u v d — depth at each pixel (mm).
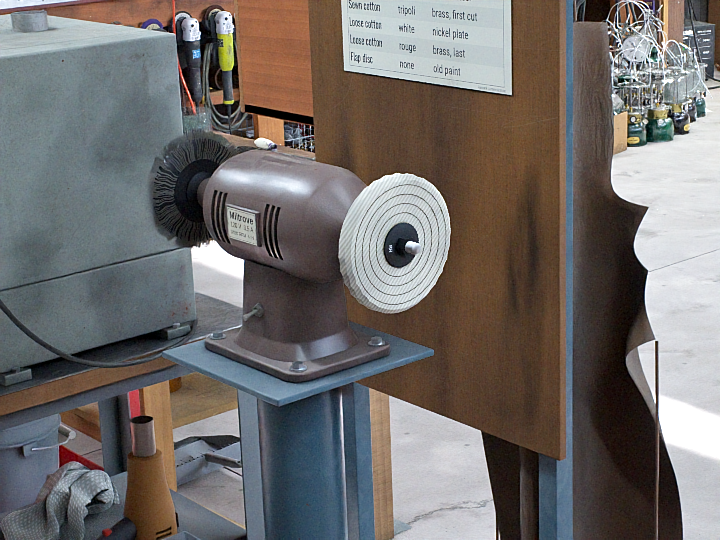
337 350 1749
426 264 1637
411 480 3648
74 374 2105
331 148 2012
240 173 1735
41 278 2077
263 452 1807
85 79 2062
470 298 1863
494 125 1767
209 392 3423
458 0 1768
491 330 1846
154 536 2366
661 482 1951
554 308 1755
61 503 2478
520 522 1908
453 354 1910
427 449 3824
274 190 1678
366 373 1719
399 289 1619
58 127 2049
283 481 1794
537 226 1748
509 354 1830
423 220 1622
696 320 4714
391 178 1583
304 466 1784
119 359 2151
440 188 1863
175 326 2228
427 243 1633
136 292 2181
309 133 7275
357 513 2163
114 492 2595
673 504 1944
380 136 1930
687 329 4635
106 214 2124
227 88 6498
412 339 1966
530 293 1779
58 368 2125
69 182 2076
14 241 2039
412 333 1964
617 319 1901
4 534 2464
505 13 1714
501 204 1786
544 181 1724
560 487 1839
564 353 1770
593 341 1908
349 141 1980
